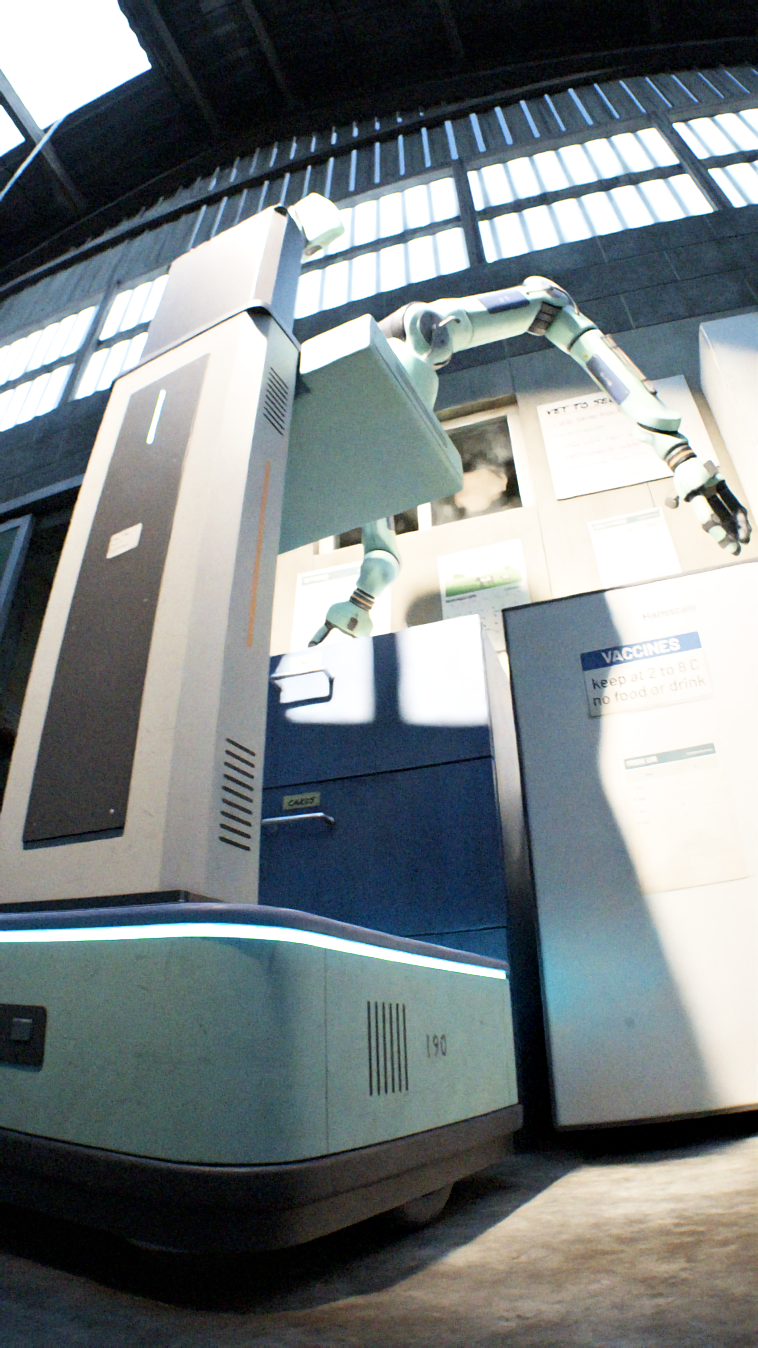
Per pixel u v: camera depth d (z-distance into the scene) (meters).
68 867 0.578
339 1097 0.450
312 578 2.210
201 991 0.427
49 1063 0.440
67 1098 0.420
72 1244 0.427
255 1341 0.288
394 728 1.303
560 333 1.432
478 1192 0.658
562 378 2.347
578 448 2.158
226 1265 0.375
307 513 1.186
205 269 1.102
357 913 1.147
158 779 0.580
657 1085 0.816
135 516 0.783
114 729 0.630
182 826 0.558
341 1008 0.488
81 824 0.592
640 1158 0.753
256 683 0.687
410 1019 0.571
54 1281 0.344
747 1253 0.366
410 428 1.041
